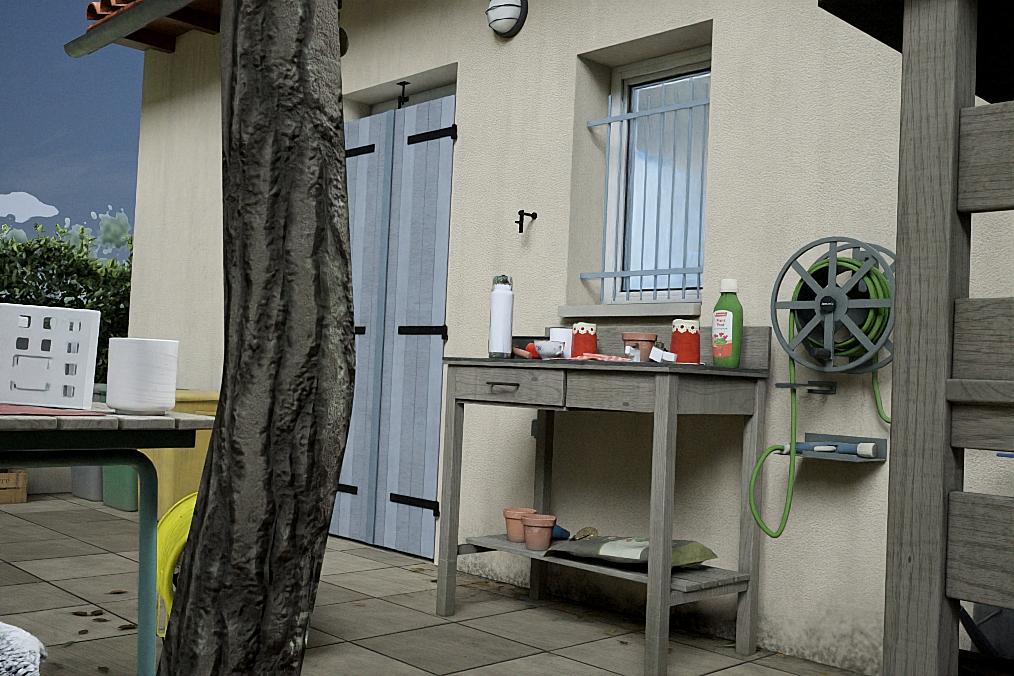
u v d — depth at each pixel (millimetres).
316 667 2669
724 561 3175
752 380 2989
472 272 4101
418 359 4321
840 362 2932
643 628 3250
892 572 832
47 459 1143
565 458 3680
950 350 816
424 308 4312
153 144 6305
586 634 3141
